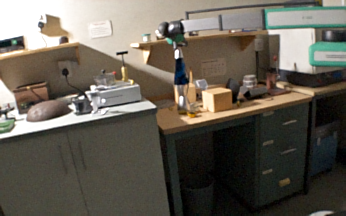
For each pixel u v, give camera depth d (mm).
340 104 2166
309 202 1803
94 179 1320
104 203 1367
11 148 1155
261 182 1678
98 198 1350
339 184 1932
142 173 1395
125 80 1583
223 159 2073
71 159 1260
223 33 1958
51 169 1239
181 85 1583
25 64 1641
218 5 1964
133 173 1379
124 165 1353
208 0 1931
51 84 1727
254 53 2156
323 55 971
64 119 1291
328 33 1063
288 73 1930
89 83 1807
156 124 1356
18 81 1650
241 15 1211
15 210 1221
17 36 1409
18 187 1203
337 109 2209
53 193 1268
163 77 1963
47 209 1275
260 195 1704
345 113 2128
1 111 1328
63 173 1262
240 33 1809
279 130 1624
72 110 1452
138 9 1792
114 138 1304
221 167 2133
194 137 2157
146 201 1442
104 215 1383
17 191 1206
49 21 1628
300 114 1654
